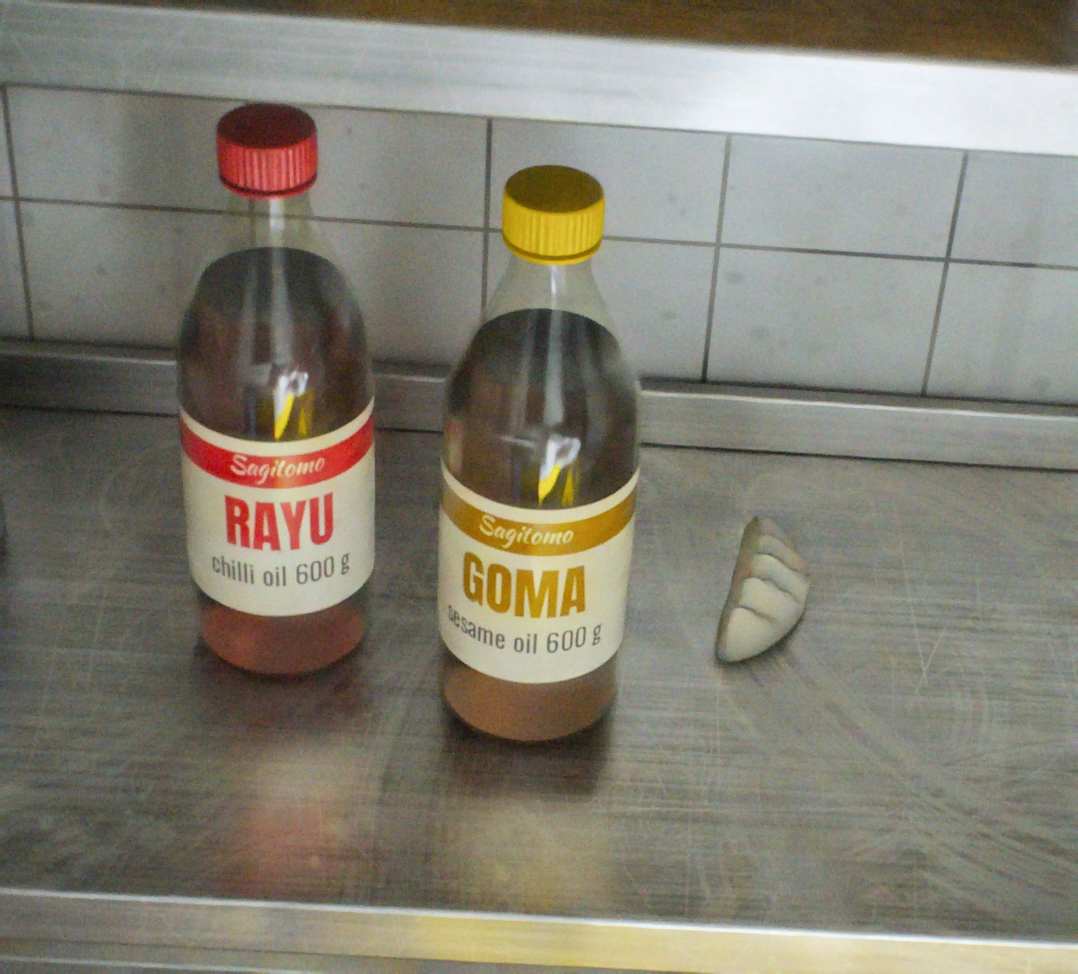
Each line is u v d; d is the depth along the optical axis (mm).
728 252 989
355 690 898
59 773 851
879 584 974
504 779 866
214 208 976
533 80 609
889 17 621
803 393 1028
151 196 972
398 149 958
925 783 882
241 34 600
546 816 853
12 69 607
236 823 838
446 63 606
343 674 905
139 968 1236
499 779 866
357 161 961
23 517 966
